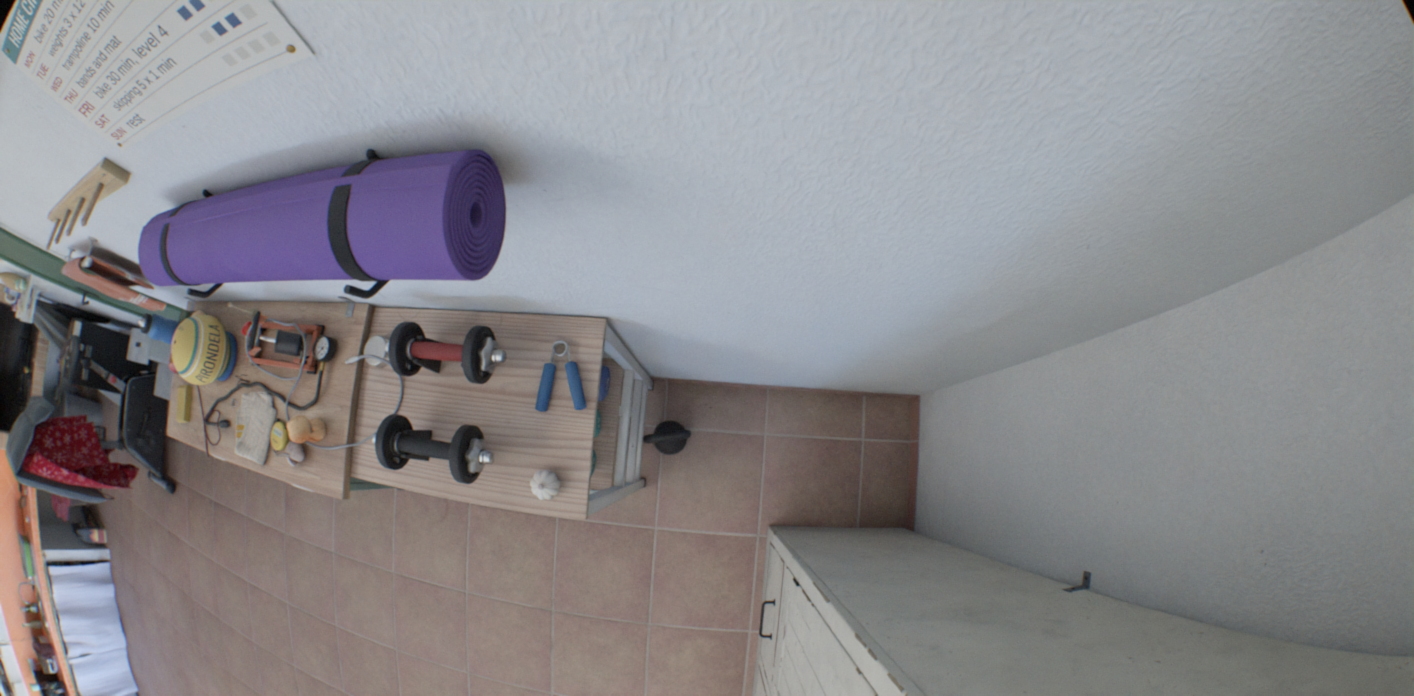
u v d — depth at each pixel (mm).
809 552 1144
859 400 1679
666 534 1593
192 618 1414
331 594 1515
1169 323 535
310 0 169
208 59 172
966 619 593
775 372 1364
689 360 1280
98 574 1211
